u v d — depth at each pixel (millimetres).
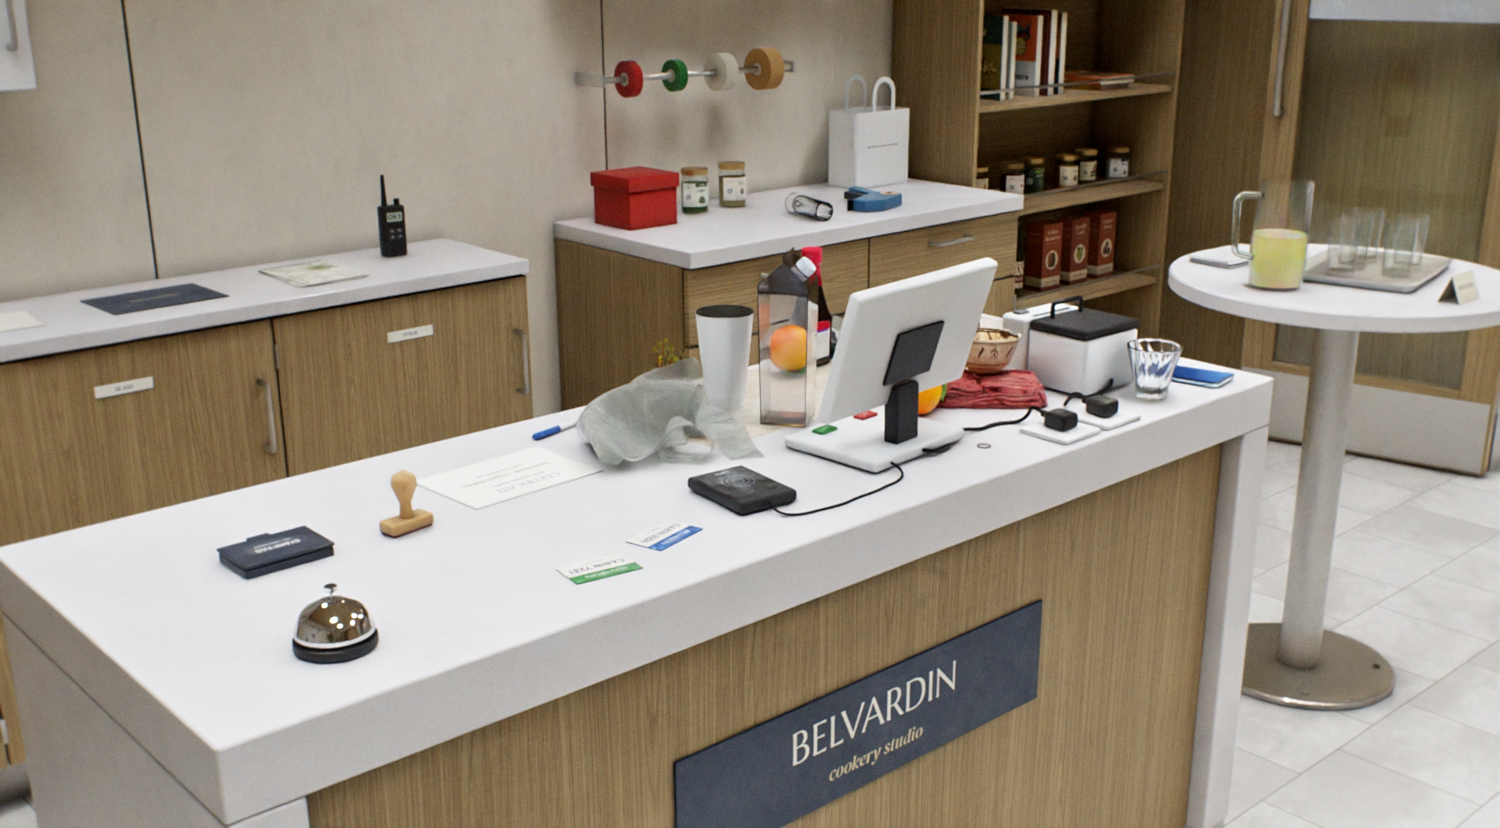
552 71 3823
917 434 2155
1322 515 3393
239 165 3341
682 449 2173
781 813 1971
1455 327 2949
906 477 2058
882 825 2131
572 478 2051
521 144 3811
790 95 4378
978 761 2254
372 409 3290
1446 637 3710
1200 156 5398
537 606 1664
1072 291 5056
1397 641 3690
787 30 4314
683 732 1822
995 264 2140
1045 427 2235
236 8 3258
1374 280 3212
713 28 4135
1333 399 3310
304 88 3400
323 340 3175
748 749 1900
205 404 3035
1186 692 2633
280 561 1757
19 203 3056
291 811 1441
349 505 1962
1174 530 2482
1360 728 3285
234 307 3021
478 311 3413
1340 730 3277
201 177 3290
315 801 1497
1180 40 5017
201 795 1429
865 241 3938
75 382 2855
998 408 2354
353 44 3454
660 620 1706
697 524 1895
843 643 1984
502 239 3837
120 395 2917
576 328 3944
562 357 4020
